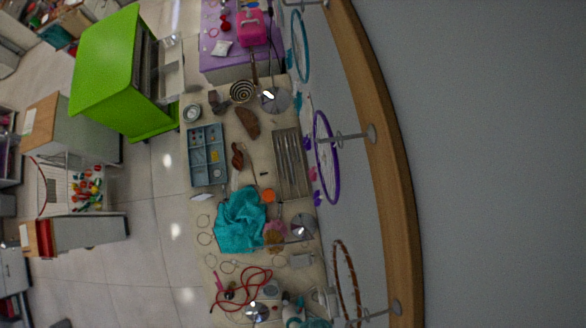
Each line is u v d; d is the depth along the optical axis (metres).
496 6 0.069
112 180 1.866
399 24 0.163
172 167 1.889
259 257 0.974
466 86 0.111
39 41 2.180
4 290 1.229
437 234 0.167
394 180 0.212
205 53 1.127
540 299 0.062
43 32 1.158
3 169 1.567
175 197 1.850
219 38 1.143
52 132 1.017
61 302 1.625
